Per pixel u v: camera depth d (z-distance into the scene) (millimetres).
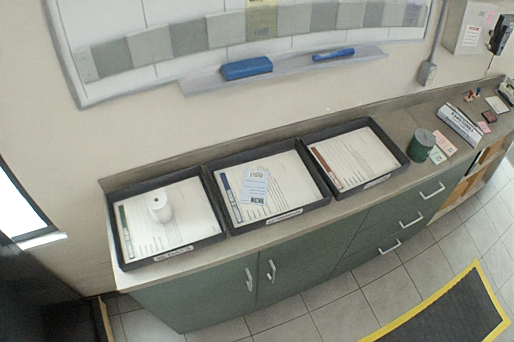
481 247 1694
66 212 953
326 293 1612
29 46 520
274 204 914
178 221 876
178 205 910
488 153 1451
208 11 642
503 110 1266
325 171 992
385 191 950
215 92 840
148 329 1478
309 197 928
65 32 535
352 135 1095
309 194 935
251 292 1181
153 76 716
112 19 566
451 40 931
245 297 1208
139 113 794
